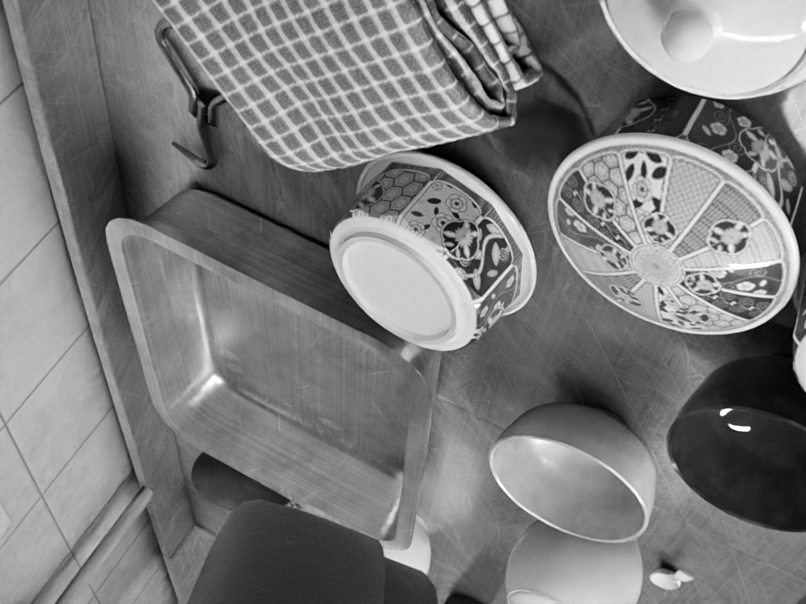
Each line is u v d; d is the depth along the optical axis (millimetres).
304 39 488
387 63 471
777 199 459
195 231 726
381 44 464
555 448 749
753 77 349
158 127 732
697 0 330
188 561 1435
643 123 474
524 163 577
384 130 508
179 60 657
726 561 782
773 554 742
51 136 697
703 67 352
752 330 583
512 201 606
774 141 468
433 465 904
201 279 862
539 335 689
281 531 52
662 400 674
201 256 697
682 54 329
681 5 333
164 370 901
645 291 500
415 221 569
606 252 495
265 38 502
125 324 934
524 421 688
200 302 889
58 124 698
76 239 791
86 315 919
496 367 743
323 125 532
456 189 583
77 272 832
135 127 747
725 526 746
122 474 1158
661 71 370
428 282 586
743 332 588
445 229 570
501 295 599
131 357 977
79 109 713
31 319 836
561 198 500
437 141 505
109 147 773
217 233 727
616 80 503
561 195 498
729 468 616
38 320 846
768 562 753
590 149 470
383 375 829
